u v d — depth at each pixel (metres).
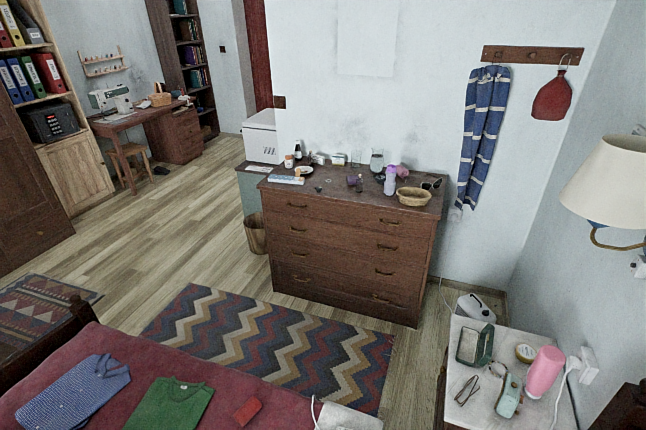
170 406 1.221
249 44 4.624
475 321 1.440
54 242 2.909
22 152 2.571
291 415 1.197
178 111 4.061
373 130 2.064
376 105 1.982
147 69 4.137
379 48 1.822
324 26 1.859
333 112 2.092
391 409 1.728
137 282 2.529
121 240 2.973
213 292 2.425
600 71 1.443
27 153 2.601
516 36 1.599
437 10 1.650
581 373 1.080
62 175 3.086
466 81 1.763
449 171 2.034
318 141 2.228
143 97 4.152
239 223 3.174
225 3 4.186
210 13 4.314
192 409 1.209
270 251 2.227
